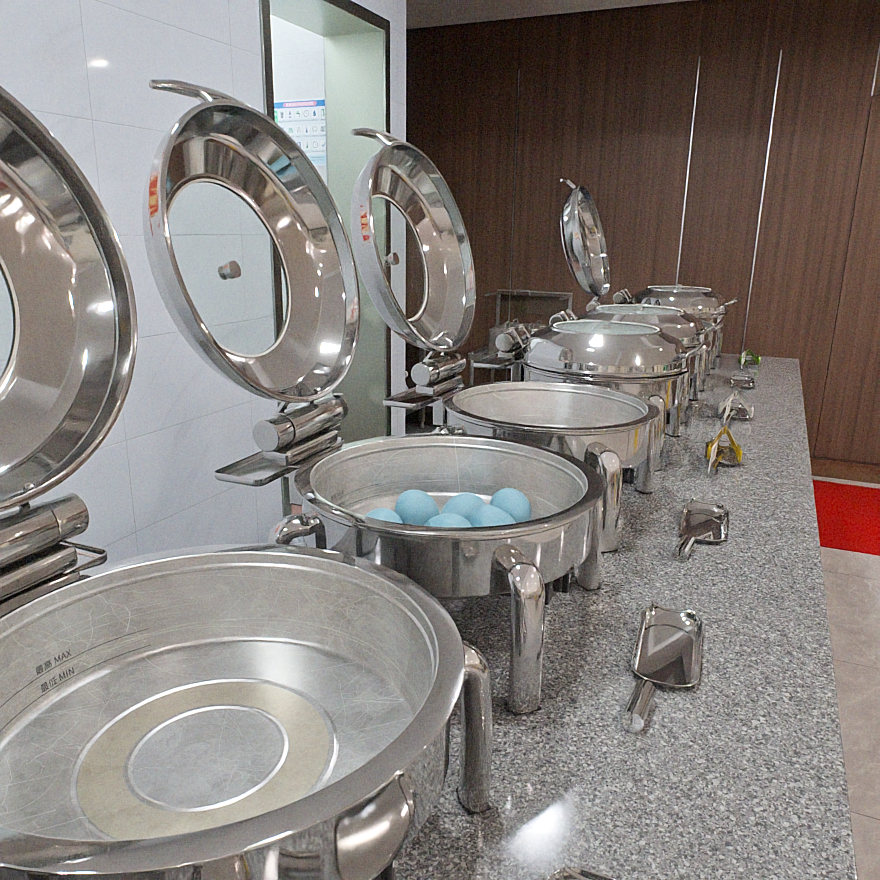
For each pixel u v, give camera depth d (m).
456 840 0.692
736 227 4.523
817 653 1.009
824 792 0.758
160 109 2.213
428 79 5.073
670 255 4.717
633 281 4.849
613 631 1.056
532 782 0.766
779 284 4.504
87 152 2.003
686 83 4.442
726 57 4.325
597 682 0.937
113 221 2.109
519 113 4.882
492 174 5.055
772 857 0.678
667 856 0.678
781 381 2.849
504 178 5.028
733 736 0.840
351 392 3.837
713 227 4.575
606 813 0.727
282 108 3.628
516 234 5.089
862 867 1.792
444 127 5.110
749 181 4.434
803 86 4.206
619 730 0.847
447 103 5.061
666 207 4.657
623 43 4.528
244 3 2.480
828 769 0.791
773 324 4.572
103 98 2.027
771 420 2.256
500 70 4.864
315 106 3.553
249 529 2.873
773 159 4.355
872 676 2.566
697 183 4.551
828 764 0.798
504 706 0.887
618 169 4.717
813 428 4.625
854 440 4.547
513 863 0.668
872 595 3.141
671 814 0.727
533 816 0.721
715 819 0.721
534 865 0.666
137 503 2.328
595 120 4.701
